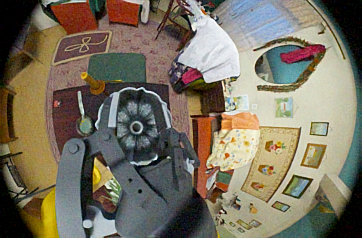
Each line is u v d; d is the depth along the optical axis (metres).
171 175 0.051
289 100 0.293
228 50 0.277
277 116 0.461
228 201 1.033
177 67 0.662
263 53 0.384
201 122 0.972
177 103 1.053
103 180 0.149
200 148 1.044
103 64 0.223
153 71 0.802
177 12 0.654
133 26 0.456
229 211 0.917
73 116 0.098
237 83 0.908
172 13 0.380
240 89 0.891
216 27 0.234
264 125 0.638
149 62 0.750
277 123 0.469
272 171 0.450
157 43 0.759
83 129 0.126
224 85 0.865
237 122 0.559
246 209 0.590
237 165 0.556
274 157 0.471
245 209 0.607
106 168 0.170
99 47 0.303
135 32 0.513
